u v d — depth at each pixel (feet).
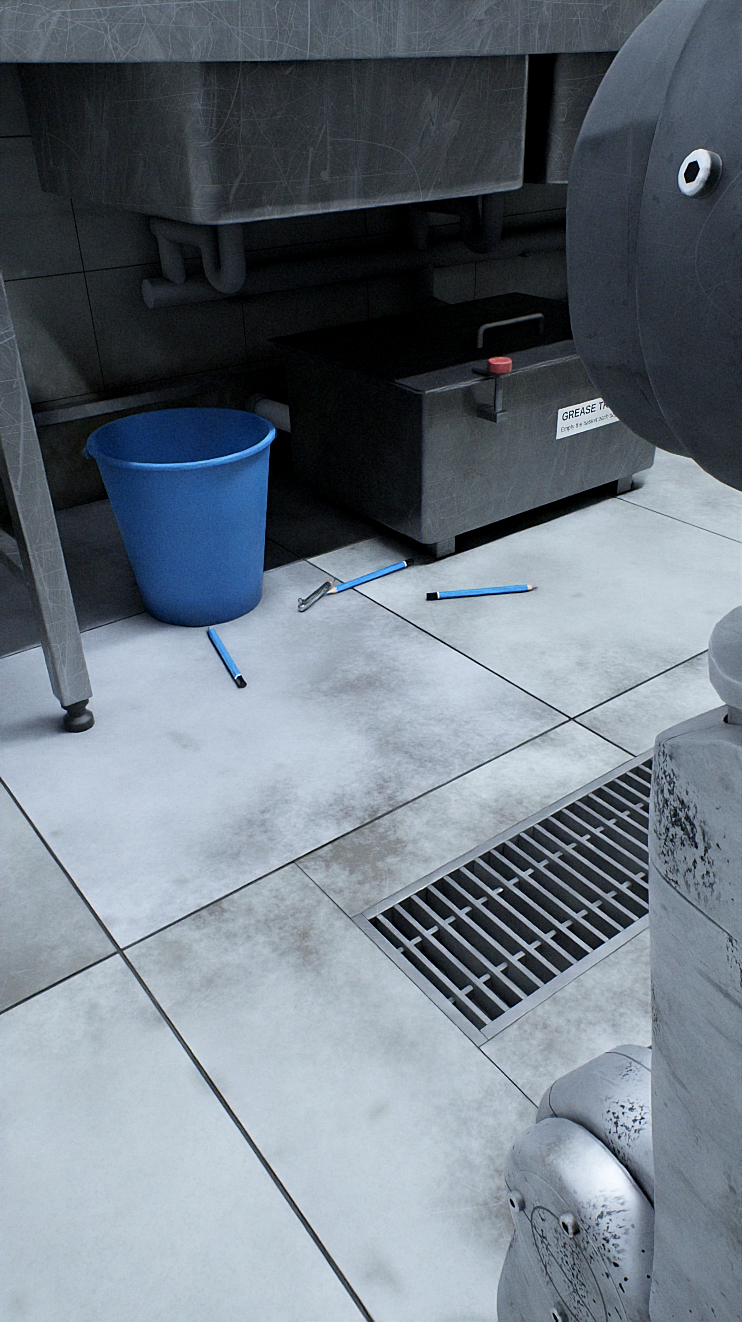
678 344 0.515
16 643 4.561
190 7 3.098
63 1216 2.271
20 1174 2.360
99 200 4.189
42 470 3.388
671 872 0.665
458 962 2.874
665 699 4.036
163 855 3.294
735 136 0.459
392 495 5.159
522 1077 2.544
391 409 4.917
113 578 5.133
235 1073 2.573
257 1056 2.615
